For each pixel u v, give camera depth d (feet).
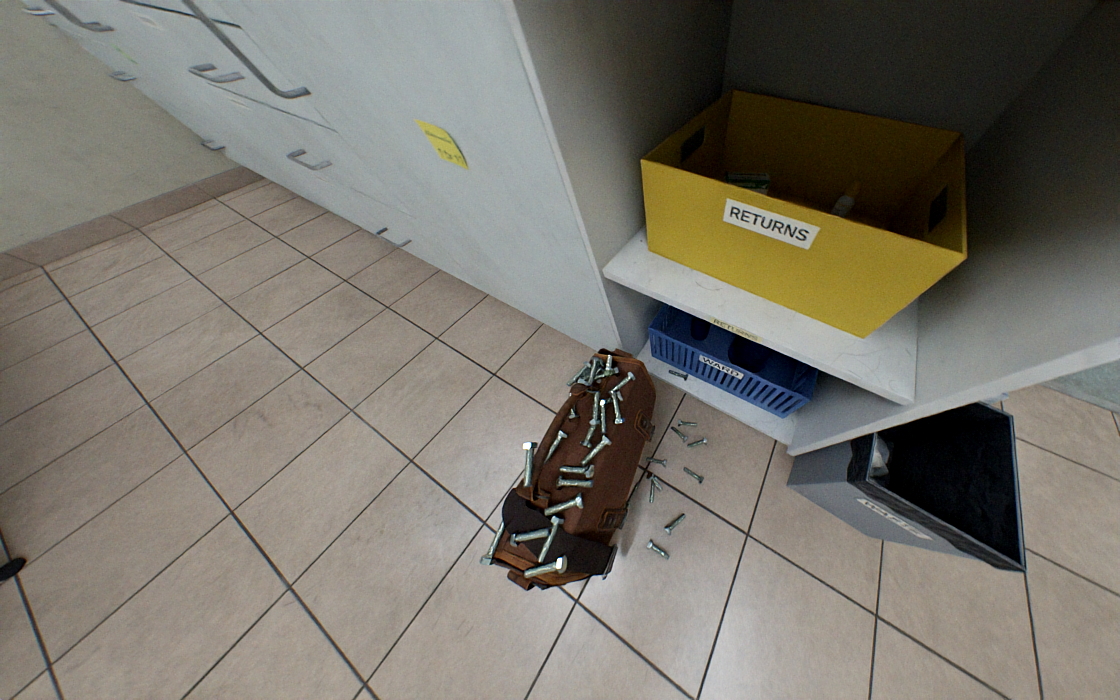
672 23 1.150
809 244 0.991
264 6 1.089
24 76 3.336
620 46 0.963
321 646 1.812
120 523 2.182
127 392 2.786
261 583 1.984
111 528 2.165
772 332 1.216
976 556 1.313
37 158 3.551
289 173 3.231
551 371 2.907
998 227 1.030
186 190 4.472
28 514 2.216
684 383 2.424
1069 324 0.661
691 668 1.757
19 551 2.086
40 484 2.333
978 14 1.189
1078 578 1.993
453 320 3.278
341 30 0.980
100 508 2.238
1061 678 1.731
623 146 1.193
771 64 1.628
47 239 3.766
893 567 2.028
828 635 1.836
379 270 3.743
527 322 3.259
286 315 3.322
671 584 1.978
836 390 1.775
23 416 2.653
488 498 2.273
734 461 2.424
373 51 0.982
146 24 1.846
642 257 1.486
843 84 1.546
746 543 2.107
